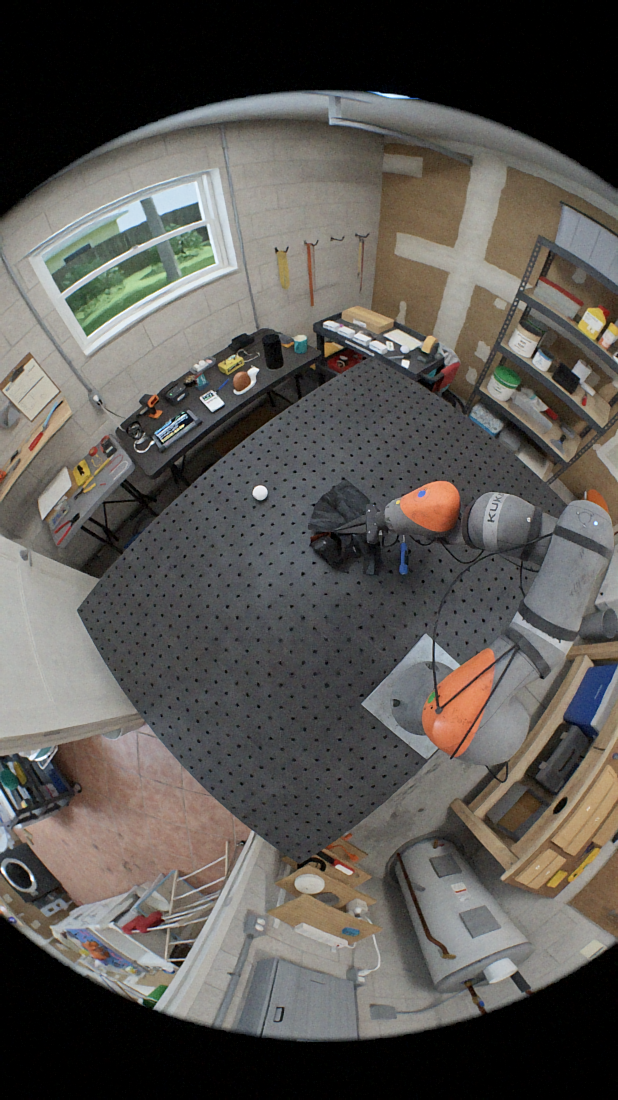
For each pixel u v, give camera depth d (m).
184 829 1.386
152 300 1.001
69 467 1.303
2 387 0.605
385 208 1.030
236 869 0.816
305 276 1.434
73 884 0.916
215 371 1.468
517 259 0.879
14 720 0.490
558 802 0.766
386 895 1.074
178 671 0.885
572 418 1.571
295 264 1.293
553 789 1.059
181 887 1.129
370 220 1.152
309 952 0.416
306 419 1.149
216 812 1.446
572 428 1.632
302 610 0.939
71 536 1.228
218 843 1.365
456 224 0.895
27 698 0.612
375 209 1.050
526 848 0.687
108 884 1.054
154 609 0.943
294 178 0.602
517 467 1.085
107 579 0.975
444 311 1.686
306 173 0.581
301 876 0.800
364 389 1.200
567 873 0.506
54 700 0.737
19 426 0.840
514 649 0.445
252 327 1.578
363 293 1.897
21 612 0.796
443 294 1.547
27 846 0.932
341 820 0.741
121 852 1.241
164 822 1.392
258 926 0.460
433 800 1.458
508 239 0.775
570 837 0.585
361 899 0.753
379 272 1.697
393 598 0.944
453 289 1.449
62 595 1.154
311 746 0.820
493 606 0.929
